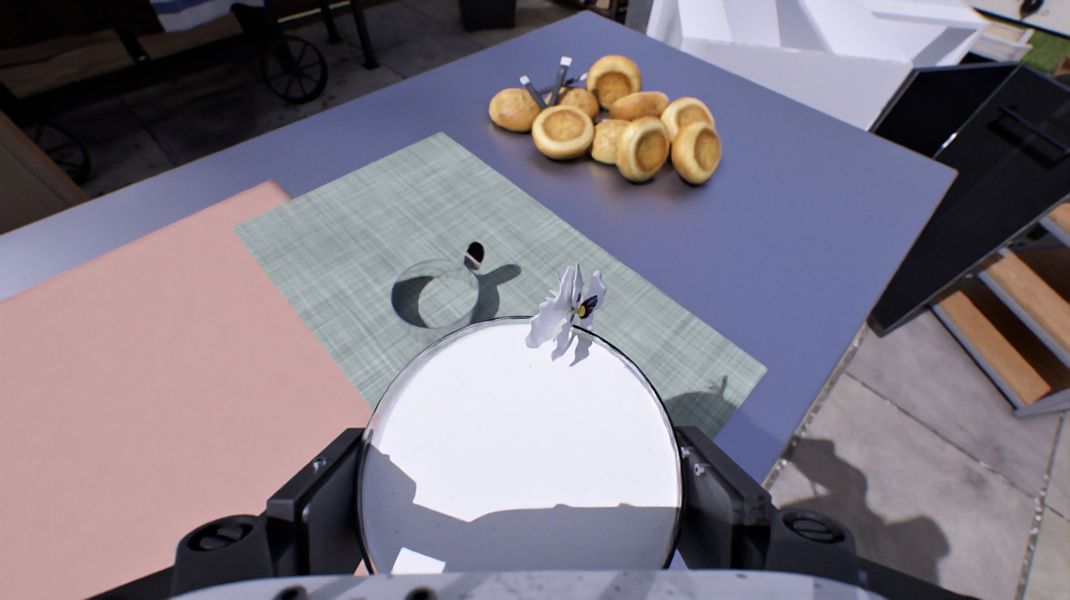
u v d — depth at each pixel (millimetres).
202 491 297
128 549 275
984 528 1144
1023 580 1079
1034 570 1090
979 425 1317
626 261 443
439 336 362
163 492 295
